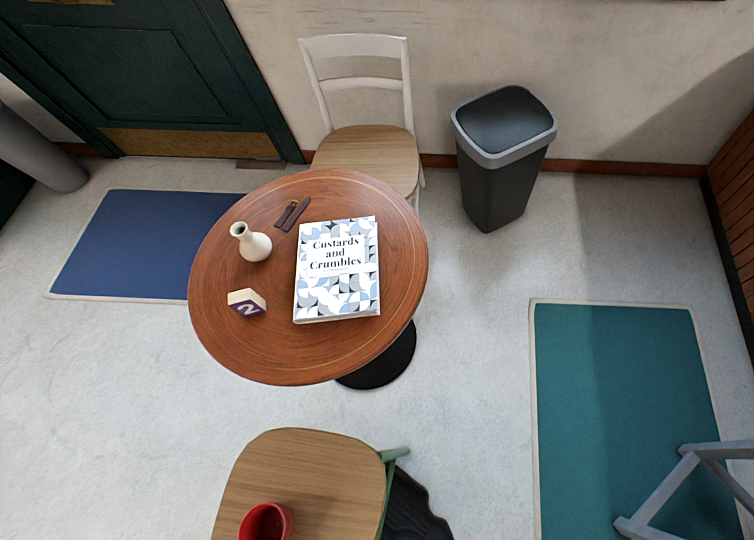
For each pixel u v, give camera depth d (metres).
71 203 1.996
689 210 1.958
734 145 1.729
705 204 1.973
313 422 1.513
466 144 1.404
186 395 1.560
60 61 1.627
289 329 0.928
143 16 1.430
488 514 1.371
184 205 1.982
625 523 1.263
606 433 1.486
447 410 1.532
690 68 1.501
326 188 1.119
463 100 1.696
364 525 0.983
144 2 1.384
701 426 1.495
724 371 1.594
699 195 2.001
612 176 2.059
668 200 1.987
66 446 1.479
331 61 1.555
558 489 1.401
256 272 0.997
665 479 1.315
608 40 1.420
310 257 0.979
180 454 1.462
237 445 1.476
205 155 2.096
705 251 1.851
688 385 1.565
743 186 1.655
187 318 1.709
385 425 1.507
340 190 1.115
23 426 1.513
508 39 1.438
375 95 1.695
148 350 1.644
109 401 1.551
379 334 0.922
